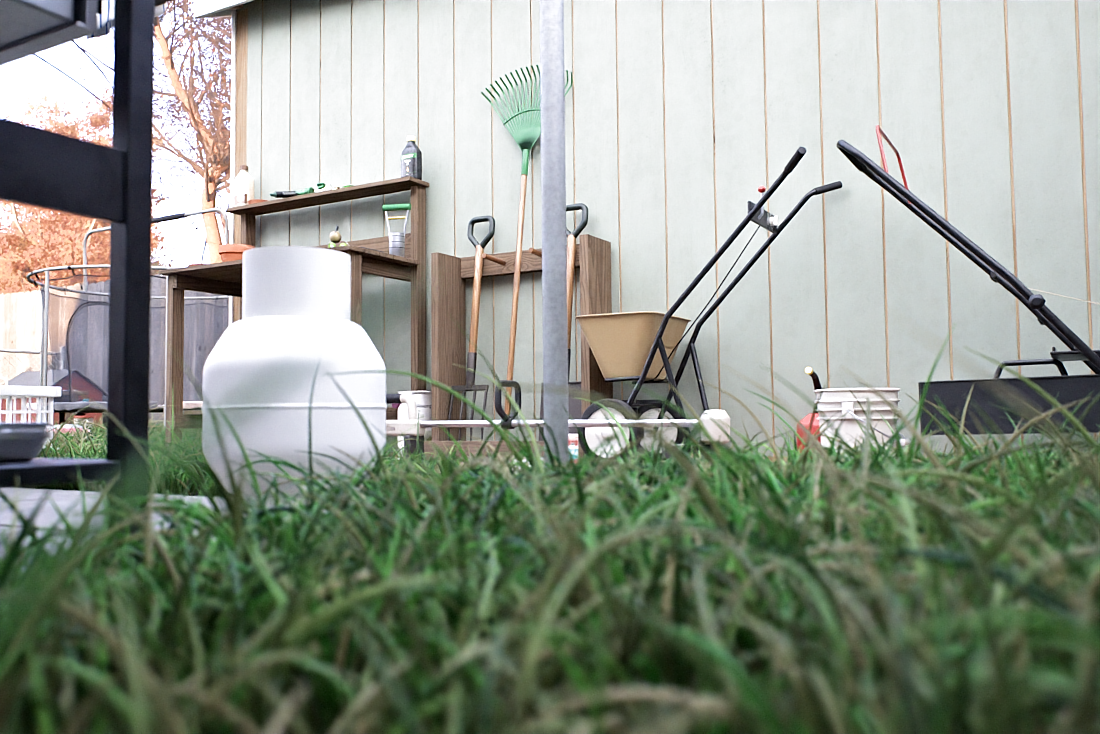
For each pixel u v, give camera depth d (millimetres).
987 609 276
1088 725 283
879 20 3235
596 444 3166
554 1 1818
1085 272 2891
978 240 3046
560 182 1801
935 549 437
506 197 3975
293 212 4598
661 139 3627
